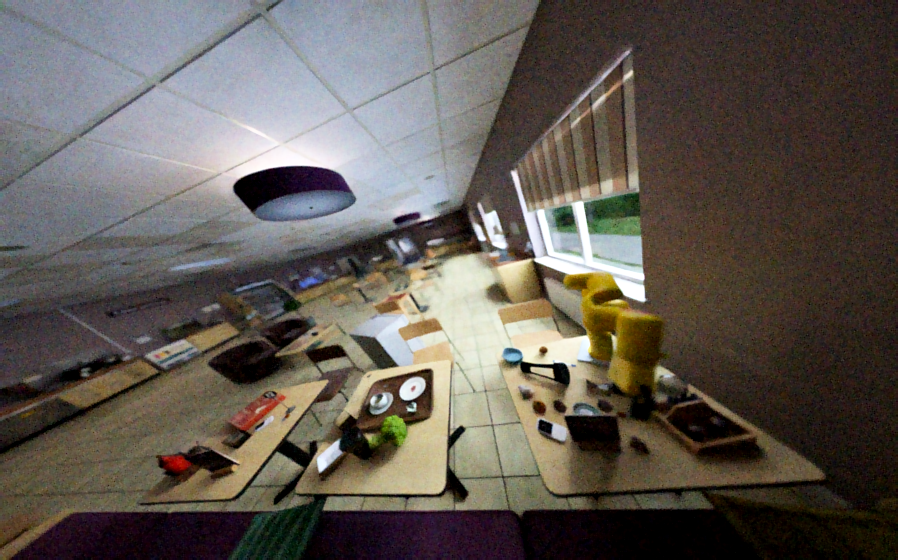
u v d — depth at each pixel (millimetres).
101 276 3053
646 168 795
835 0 360
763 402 761
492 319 2728
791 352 623
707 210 668
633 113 781
